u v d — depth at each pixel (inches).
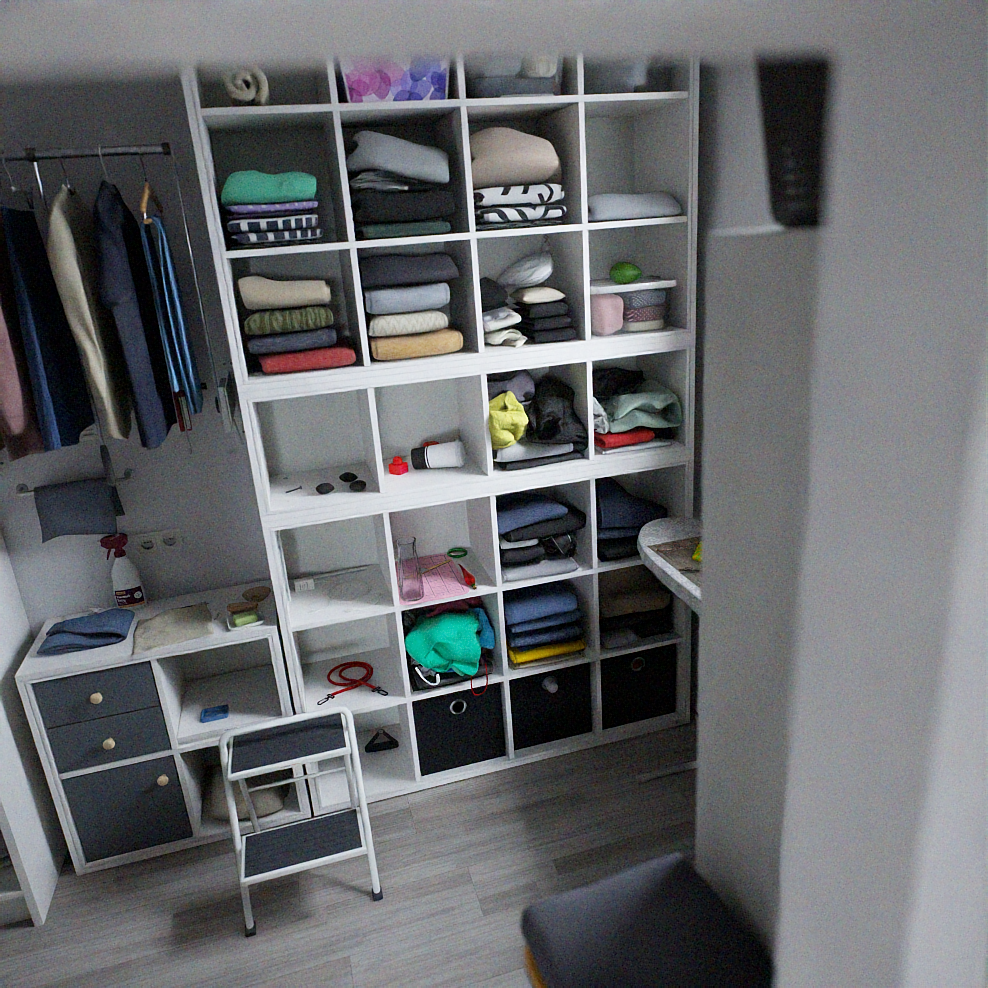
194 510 103.37
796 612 39.11
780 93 36.61
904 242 18.06
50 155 78.21
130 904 93.16
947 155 16.59
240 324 89.96
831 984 25.74
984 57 15.43
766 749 43.91
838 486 21.59
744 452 41.42
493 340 95.27
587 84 100.37
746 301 39.14
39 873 92.39
